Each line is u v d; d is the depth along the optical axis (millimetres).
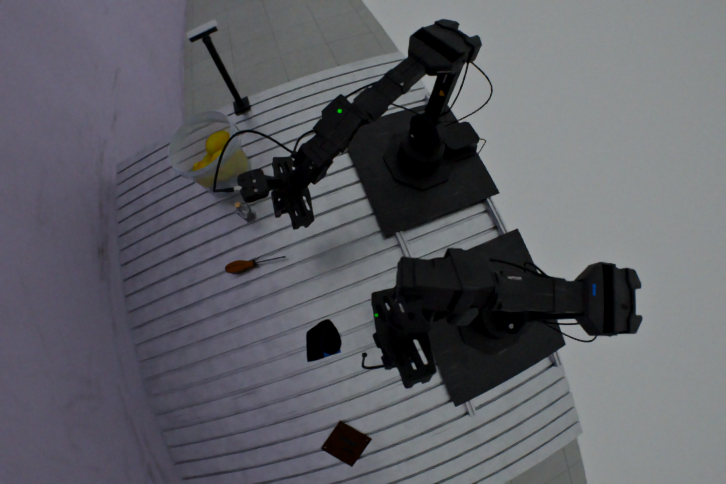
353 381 739
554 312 320
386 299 444
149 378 730
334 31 2133
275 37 2125
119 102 1056
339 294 794
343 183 872
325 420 711
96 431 509
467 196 837
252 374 737
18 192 455
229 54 2084
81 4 680
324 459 683
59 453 358
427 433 704
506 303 315
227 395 731
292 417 722
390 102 456
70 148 701
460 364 725
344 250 823
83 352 587
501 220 828
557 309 319
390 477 672
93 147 839
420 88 973
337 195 862
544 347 733
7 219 409
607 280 335
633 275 333
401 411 720
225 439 687
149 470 619
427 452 691
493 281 315
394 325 364
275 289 795
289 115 944
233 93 866
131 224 839
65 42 626
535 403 718
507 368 721
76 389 508
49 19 503
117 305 814
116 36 1017
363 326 786
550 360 748
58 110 632
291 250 822
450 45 419
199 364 739
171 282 794
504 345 728
